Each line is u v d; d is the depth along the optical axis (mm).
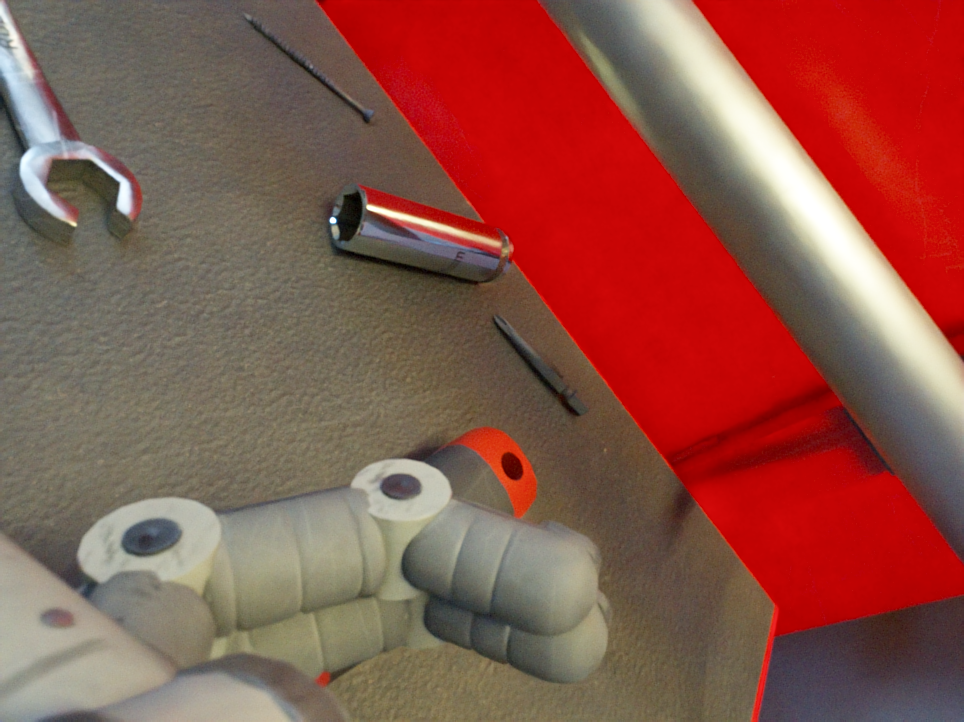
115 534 80
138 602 71
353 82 267
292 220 209
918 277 234
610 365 308
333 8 307
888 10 210
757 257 163
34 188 150
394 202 211
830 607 300
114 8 204
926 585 275
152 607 71
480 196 307
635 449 271
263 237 199
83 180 168
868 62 218
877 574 284
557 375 249
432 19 286
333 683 149
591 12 159
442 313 234
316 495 92
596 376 278
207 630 76
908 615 384
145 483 144
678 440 306
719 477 284
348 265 216
